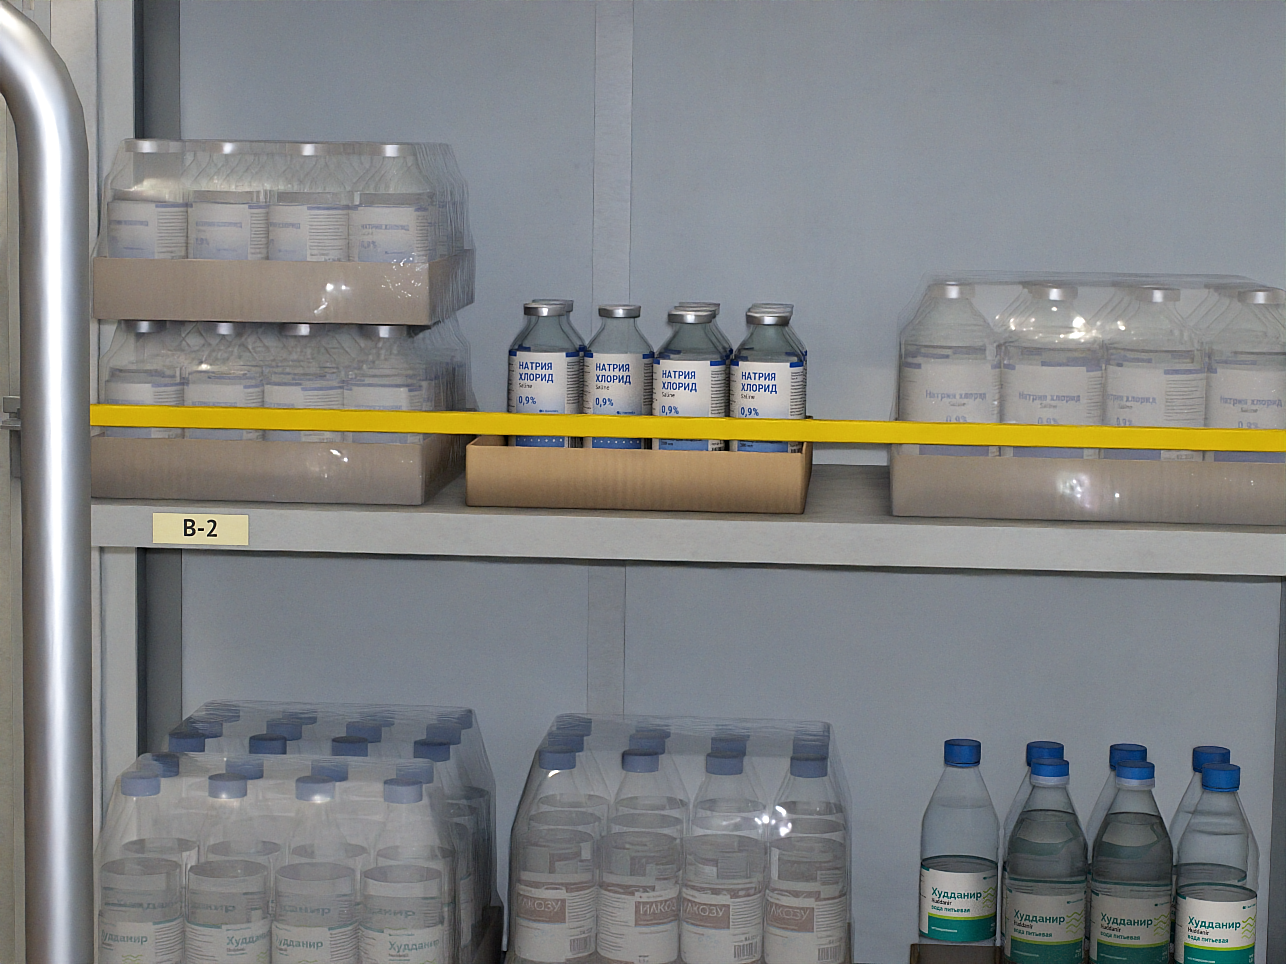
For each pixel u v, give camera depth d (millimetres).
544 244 2518
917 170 2487
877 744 2545
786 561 2125
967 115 2479
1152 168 2472
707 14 2486
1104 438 2072
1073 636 2521
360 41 2510
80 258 1040
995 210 2486
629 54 2492
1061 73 2469
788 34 2482
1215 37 2456
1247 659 2512
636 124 2500
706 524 2127
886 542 2118
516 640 2558
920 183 2488
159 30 2514
